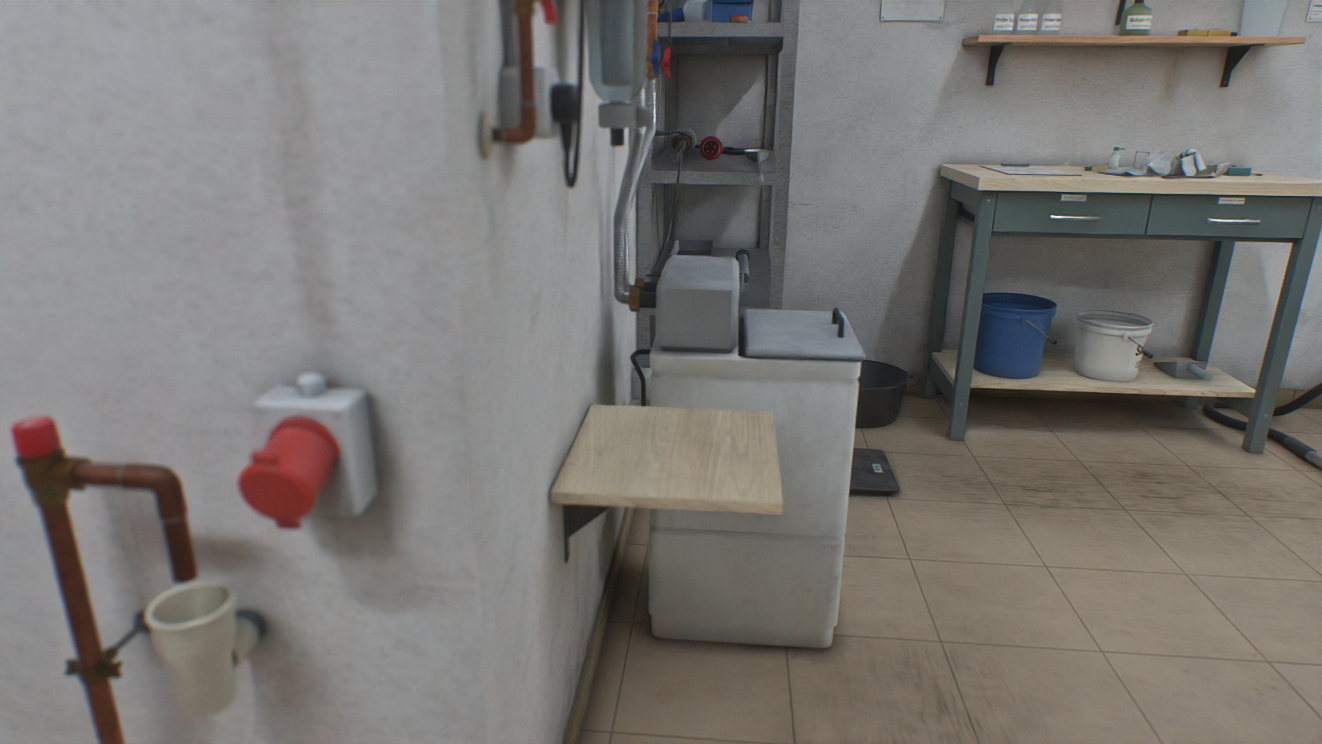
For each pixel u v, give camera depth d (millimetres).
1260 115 2847
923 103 2932
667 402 1595
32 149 760
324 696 931
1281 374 2644
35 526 892
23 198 775
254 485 719
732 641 1759
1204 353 3051
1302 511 2352
